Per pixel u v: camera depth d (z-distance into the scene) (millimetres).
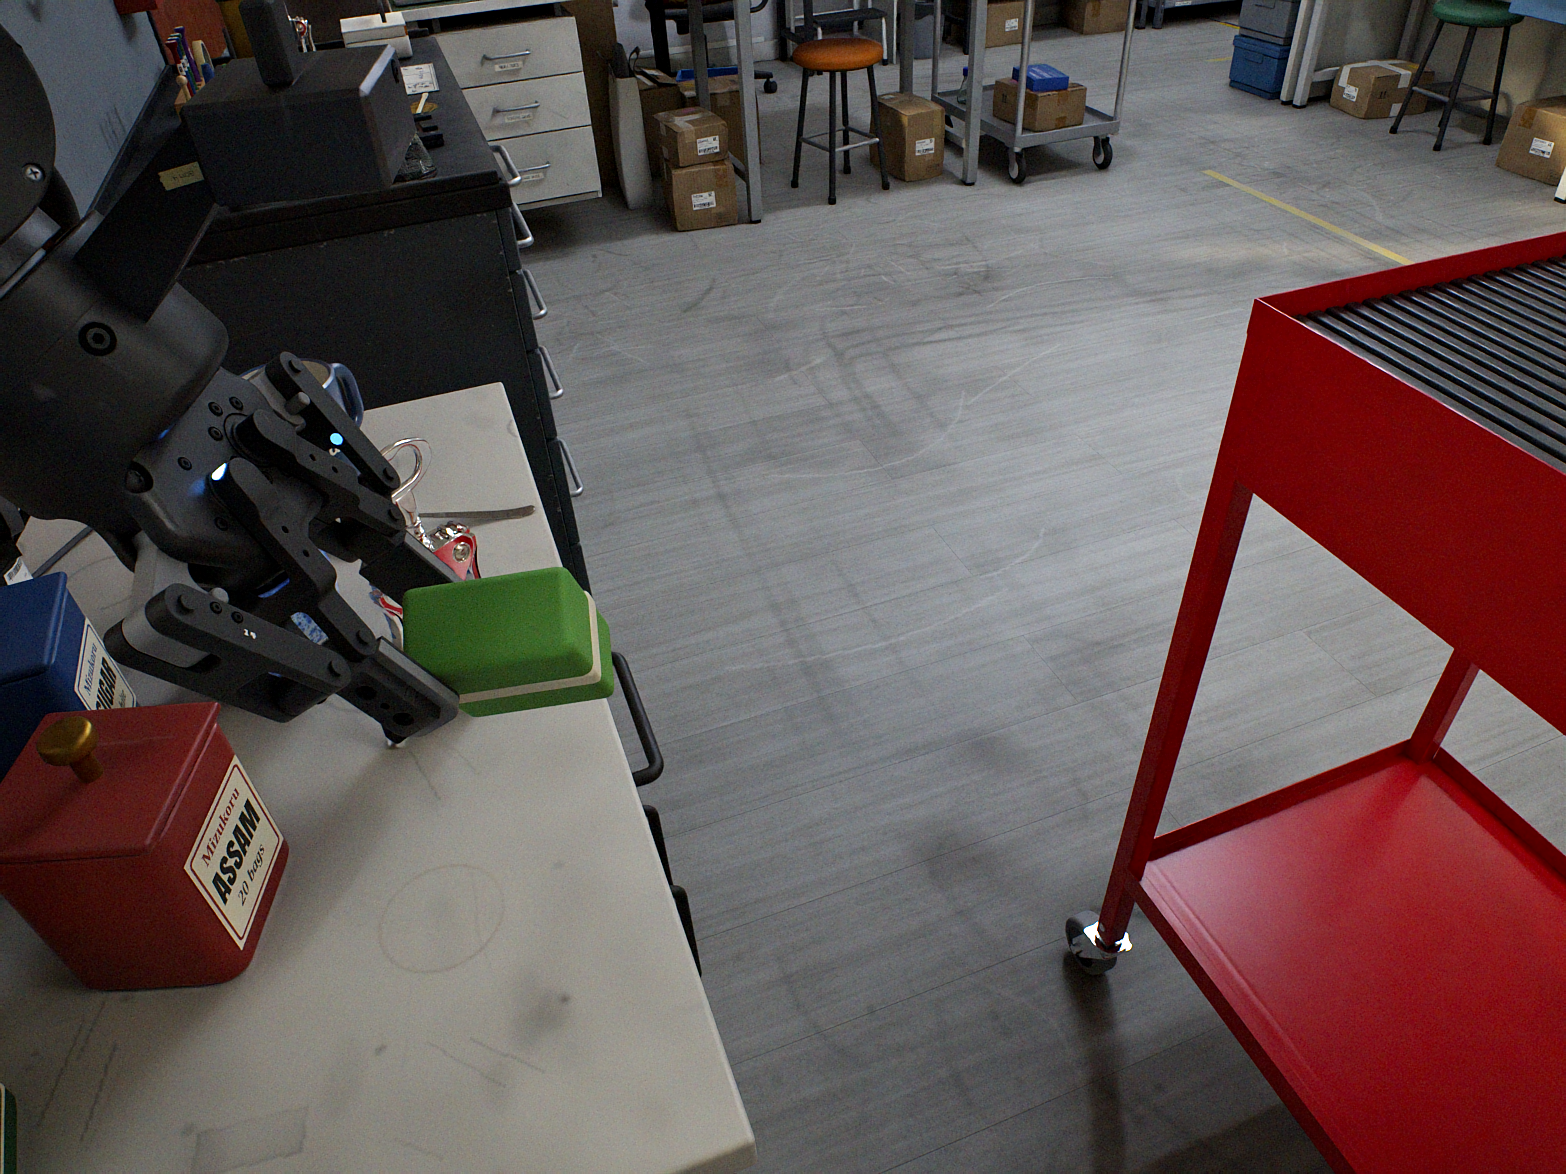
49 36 1161
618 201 3674
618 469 2299
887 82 4787
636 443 2381
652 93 3676
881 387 2529
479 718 584
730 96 3721
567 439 2410
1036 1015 1279
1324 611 1828
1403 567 679
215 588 272
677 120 3318
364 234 1179
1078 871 1438
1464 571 634
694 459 2315
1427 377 683
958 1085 1217
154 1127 411
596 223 3511
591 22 3476
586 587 1621
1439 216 3245
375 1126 409
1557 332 729
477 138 1337
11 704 484
